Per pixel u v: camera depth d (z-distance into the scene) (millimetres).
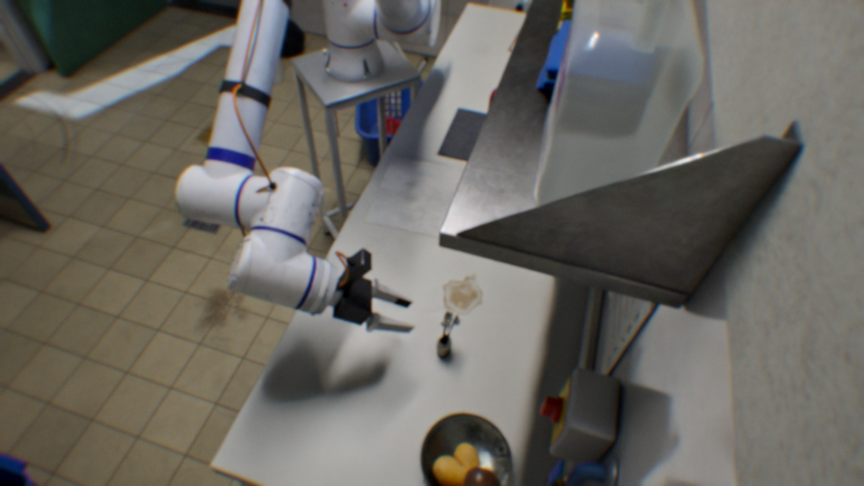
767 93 525
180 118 3044
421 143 1547
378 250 1286
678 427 530
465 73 1787
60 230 2485
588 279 621
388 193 1410
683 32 512
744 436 397
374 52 1690
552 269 628
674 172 479
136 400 1963
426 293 1209
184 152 2856
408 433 1002
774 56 531
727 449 418
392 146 1536
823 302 342
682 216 514
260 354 2096
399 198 1400
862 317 301
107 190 2660
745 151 442
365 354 1107
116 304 2230
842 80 389
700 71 493
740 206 484
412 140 1555
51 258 2378
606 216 544
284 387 1056
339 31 1594
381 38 1599
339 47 1638
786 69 494
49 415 1919
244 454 971
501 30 1976
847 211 342
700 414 486
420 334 1140
